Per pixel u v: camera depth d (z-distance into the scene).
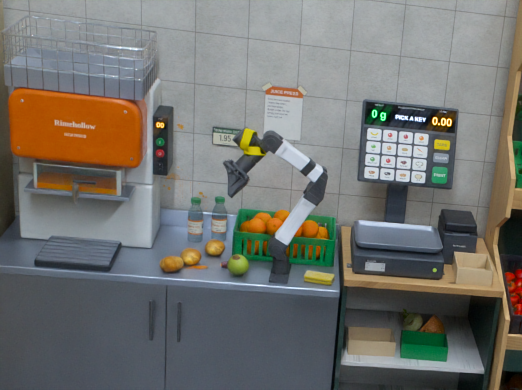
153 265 4.065
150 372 4.144
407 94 4.383
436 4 4.246
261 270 4.160
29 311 3.983
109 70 4.027
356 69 4.316
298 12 4.198
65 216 4.120
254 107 4.333
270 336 4.139
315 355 4.197
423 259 4.093
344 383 4.883
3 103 4.141
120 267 4.005
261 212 4.464
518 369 4.246
